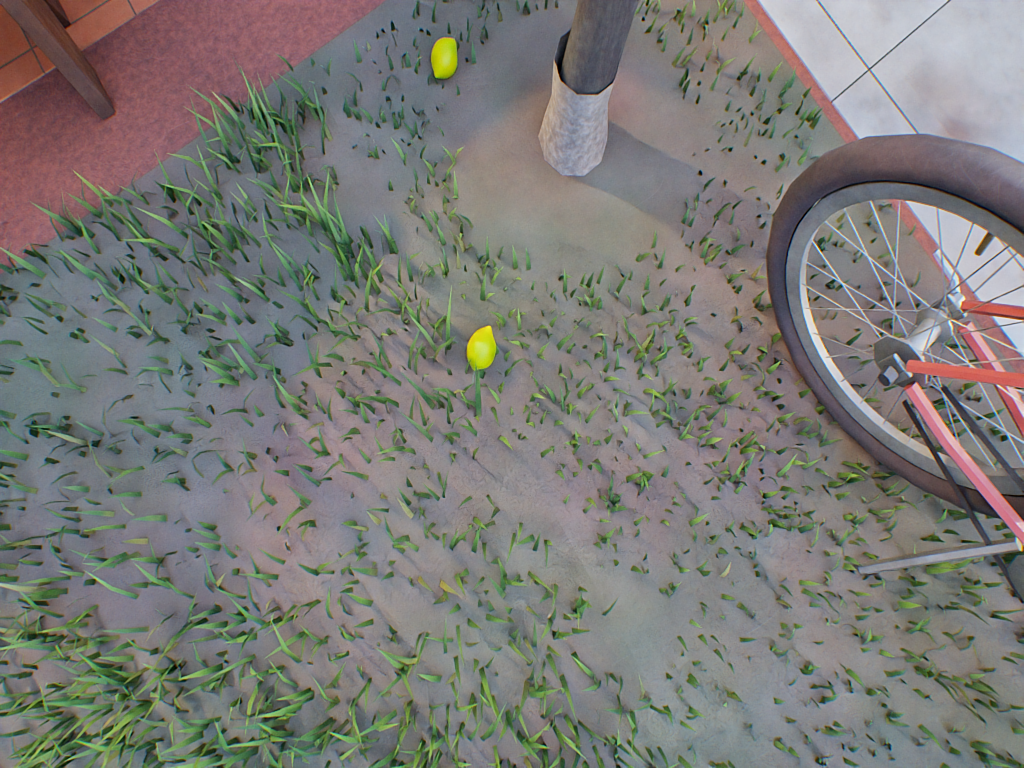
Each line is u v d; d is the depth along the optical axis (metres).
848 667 0.986
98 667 0.938
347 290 1.100
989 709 0.976
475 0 1.215
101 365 1.072
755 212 1.133
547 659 0.976
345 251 1.083
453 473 1.040
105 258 1.109
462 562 1.013
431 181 1.141
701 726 0.968
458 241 1.119
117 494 1.031
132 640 0.984
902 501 1.027
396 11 1.209
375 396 1.026
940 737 0.968
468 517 1.027
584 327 1.090
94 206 1.134
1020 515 0.809
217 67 1.190
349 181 1.140
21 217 1.129
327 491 1.034
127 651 0.984
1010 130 1.168
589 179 1.144
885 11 1.216
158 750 0.889
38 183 1.141
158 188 1.135
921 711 0.974
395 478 1.038
